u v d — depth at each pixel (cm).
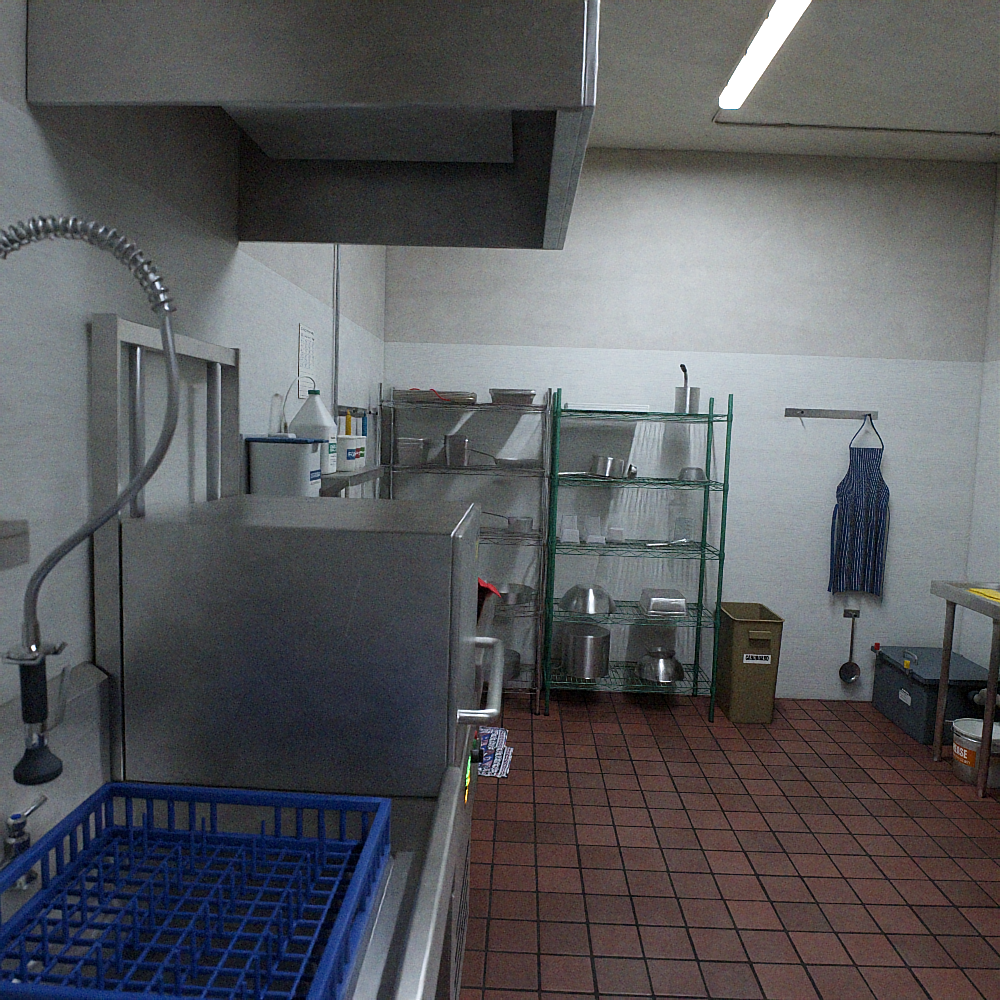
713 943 240.1
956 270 449.3
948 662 378.5
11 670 128.2
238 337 227.0
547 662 430.5
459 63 122.9
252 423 241.8
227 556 148.8
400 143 198.6
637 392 461.2
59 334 138.5
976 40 308.0
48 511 137.3
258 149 220.7
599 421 463.4
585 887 268.9
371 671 149.8
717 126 411.0
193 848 120.5
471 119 181.6
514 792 339.3
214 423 198.4
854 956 234.7
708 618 432.3
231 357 206.0
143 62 124.4
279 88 124.1
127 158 159.8
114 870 116.2
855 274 451.5
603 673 442.9
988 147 420.2
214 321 208.8
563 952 234.1
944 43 312.0
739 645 425.0
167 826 137.1
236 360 209.5
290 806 129.6
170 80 124.5
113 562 149.4
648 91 371.9
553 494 422.9
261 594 149.2
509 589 467.7
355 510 182.1
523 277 457.9
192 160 191.1
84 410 147.7
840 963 231.4
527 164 218.7
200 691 151.3
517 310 459.7
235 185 220.2
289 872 132.0
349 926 98.5
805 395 458.2
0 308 122.2
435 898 106.8
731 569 468.4
